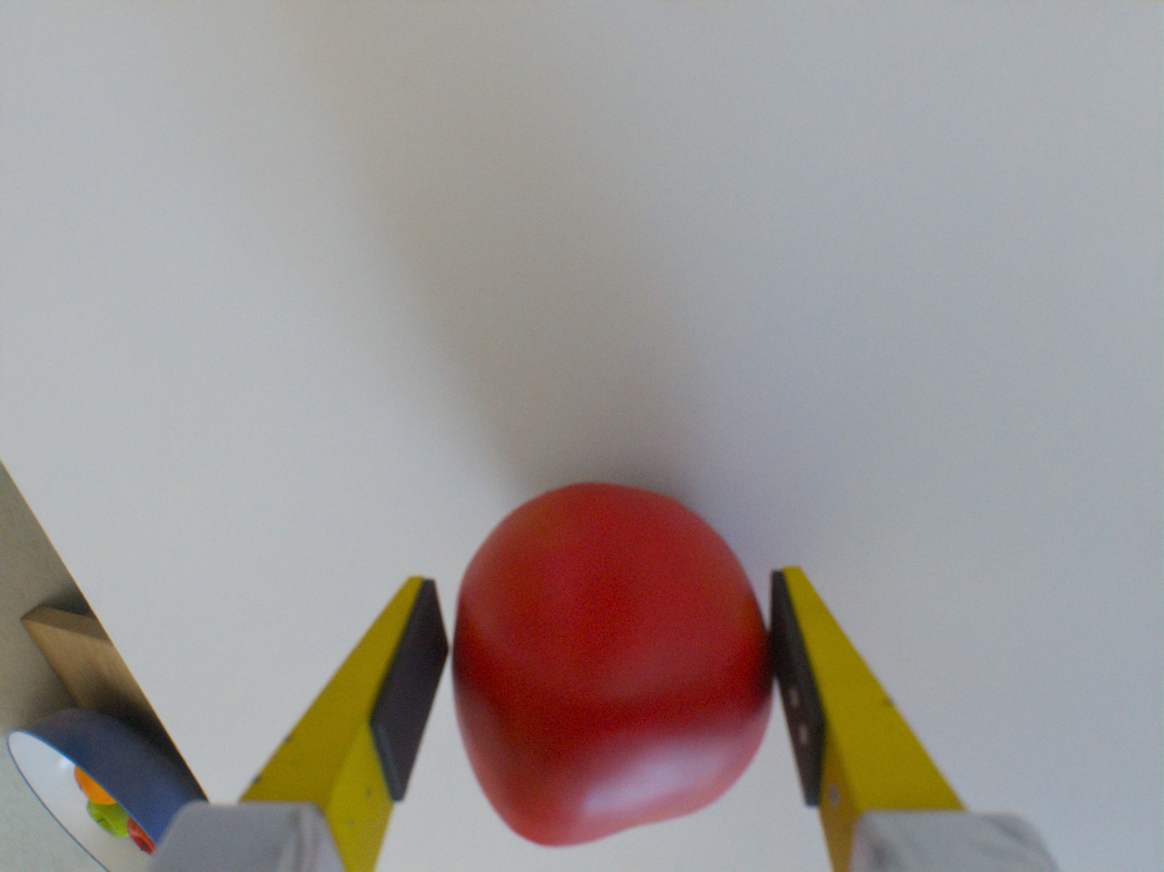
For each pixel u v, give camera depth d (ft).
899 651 0.458
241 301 0.593
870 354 0.381
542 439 0.513
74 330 0.733
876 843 0.247
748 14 0.335
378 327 0.536
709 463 0.458
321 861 0.278
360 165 0.475
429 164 0.451
